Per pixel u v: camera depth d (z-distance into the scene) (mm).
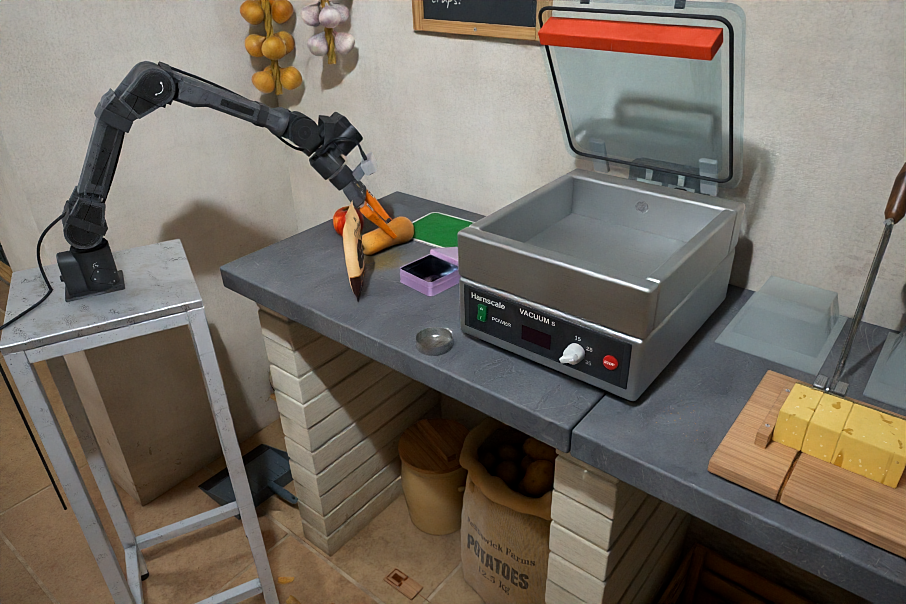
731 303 1191
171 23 1604
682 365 1031
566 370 985
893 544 710
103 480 1557
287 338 1436
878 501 754
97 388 1741
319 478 1649
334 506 1738
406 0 1469
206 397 2026
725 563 1509
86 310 1158
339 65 1688
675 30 869
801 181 1104
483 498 1489
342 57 1669
